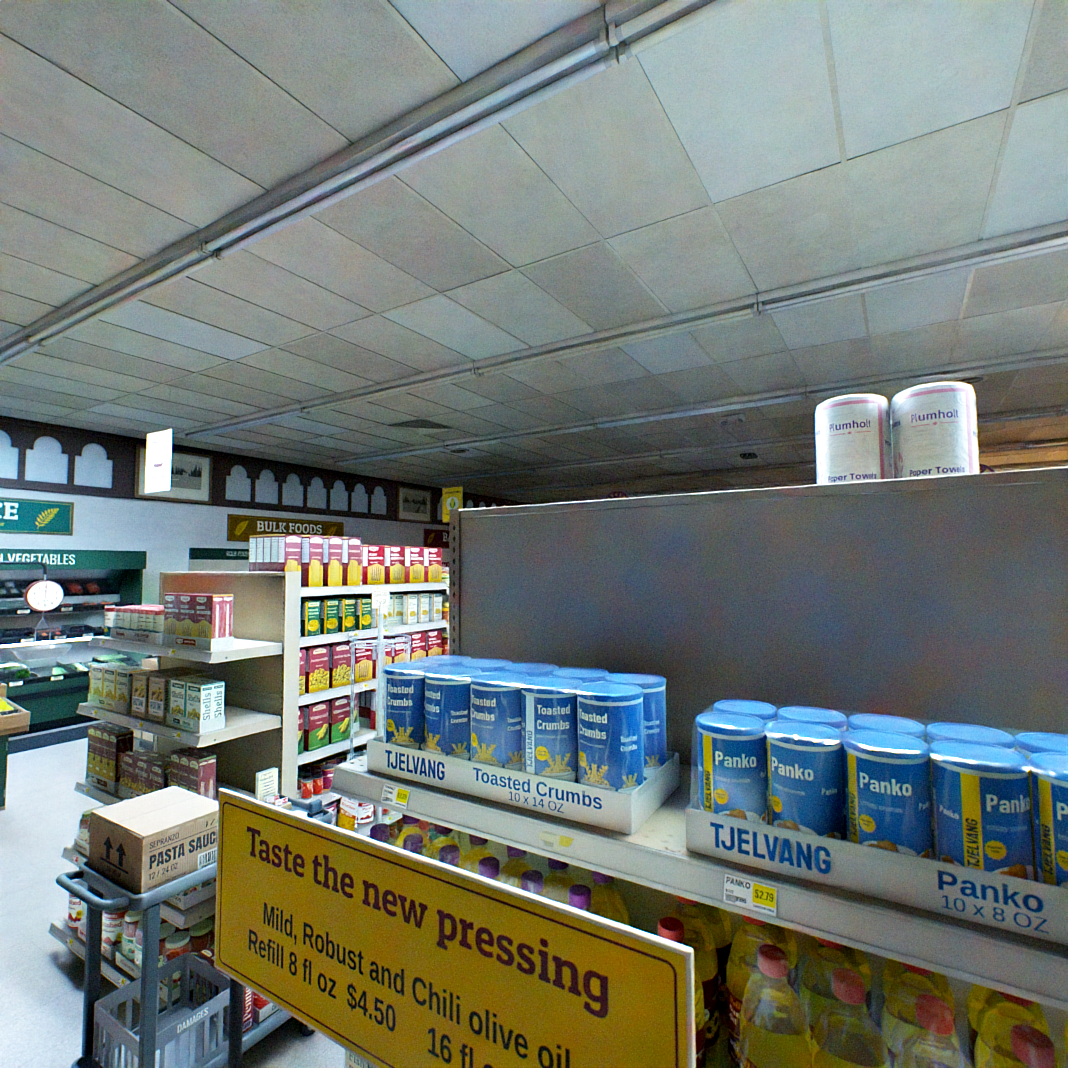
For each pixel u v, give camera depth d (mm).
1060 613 783
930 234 3312
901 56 2150
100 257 3510
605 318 4414
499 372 5274
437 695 950
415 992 617
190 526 8971
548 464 10526
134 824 1899
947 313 4360
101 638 2947
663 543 1077
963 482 844
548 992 535
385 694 1015
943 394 962
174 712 2530
